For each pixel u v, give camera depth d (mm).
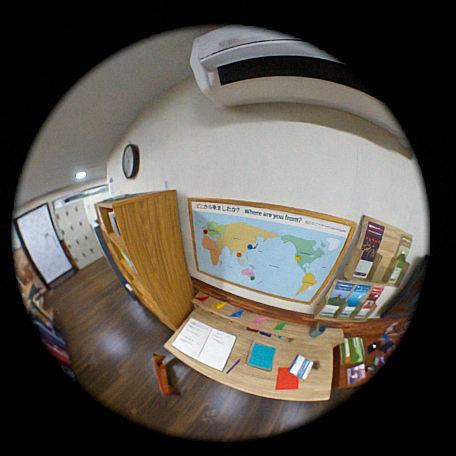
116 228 555
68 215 1265
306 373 236
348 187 209
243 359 428
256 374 328
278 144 271
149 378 456
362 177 166
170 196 487
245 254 486
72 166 594
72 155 412
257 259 468
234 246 496
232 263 541
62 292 830
